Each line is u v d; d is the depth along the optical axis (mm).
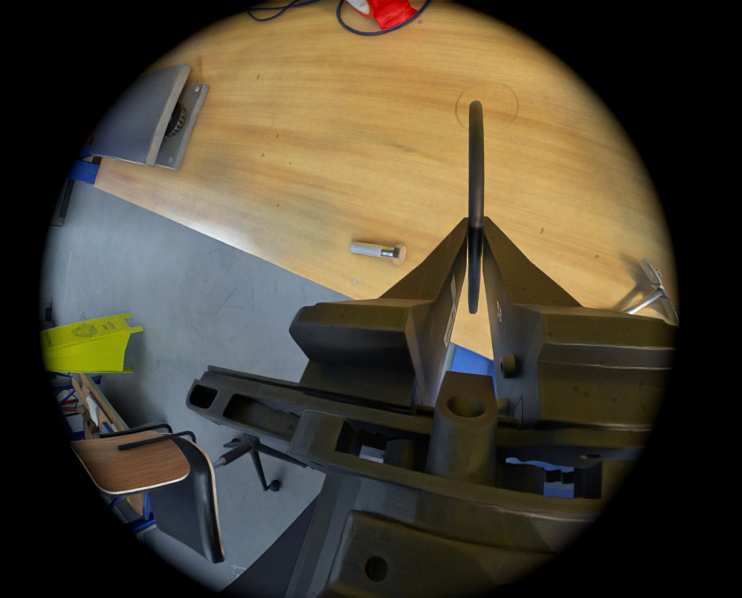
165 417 1882
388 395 62
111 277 2192
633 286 203
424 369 75
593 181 214
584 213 218
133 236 2038
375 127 292
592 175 214
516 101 236
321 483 1366
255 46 365
